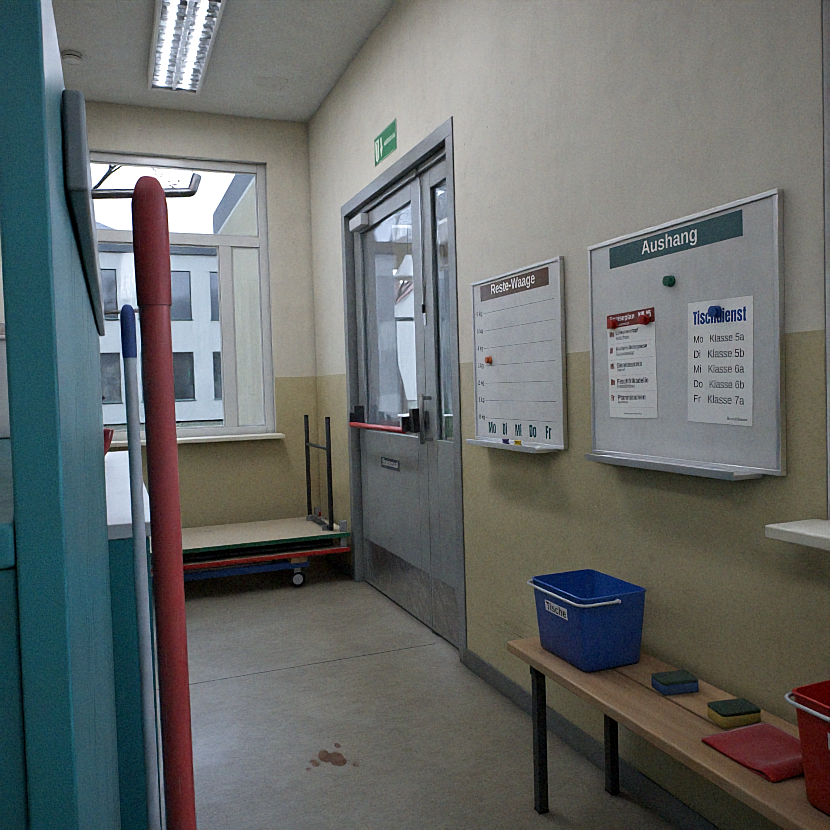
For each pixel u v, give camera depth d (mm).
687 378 1922
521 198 2677
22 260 324
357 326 4671
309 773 2390
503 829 2059
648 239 2038
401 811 2161
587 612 1949
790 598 1671
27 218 325
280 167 5339
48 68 355
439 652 3438
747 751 1520
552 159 2483
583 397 2374
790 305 1640
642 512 2130
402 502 4061
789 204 1632
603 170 2232
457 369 3213
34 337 327
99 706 667
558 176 2454
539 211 2570
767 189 1684
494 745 2539
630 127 2111
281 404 5378
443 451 3527
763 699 1753
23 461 326
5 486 460
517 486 2788
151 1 3663
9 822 331
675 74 1938
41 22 326
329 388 5142
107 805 775
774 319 1664
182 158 5153
